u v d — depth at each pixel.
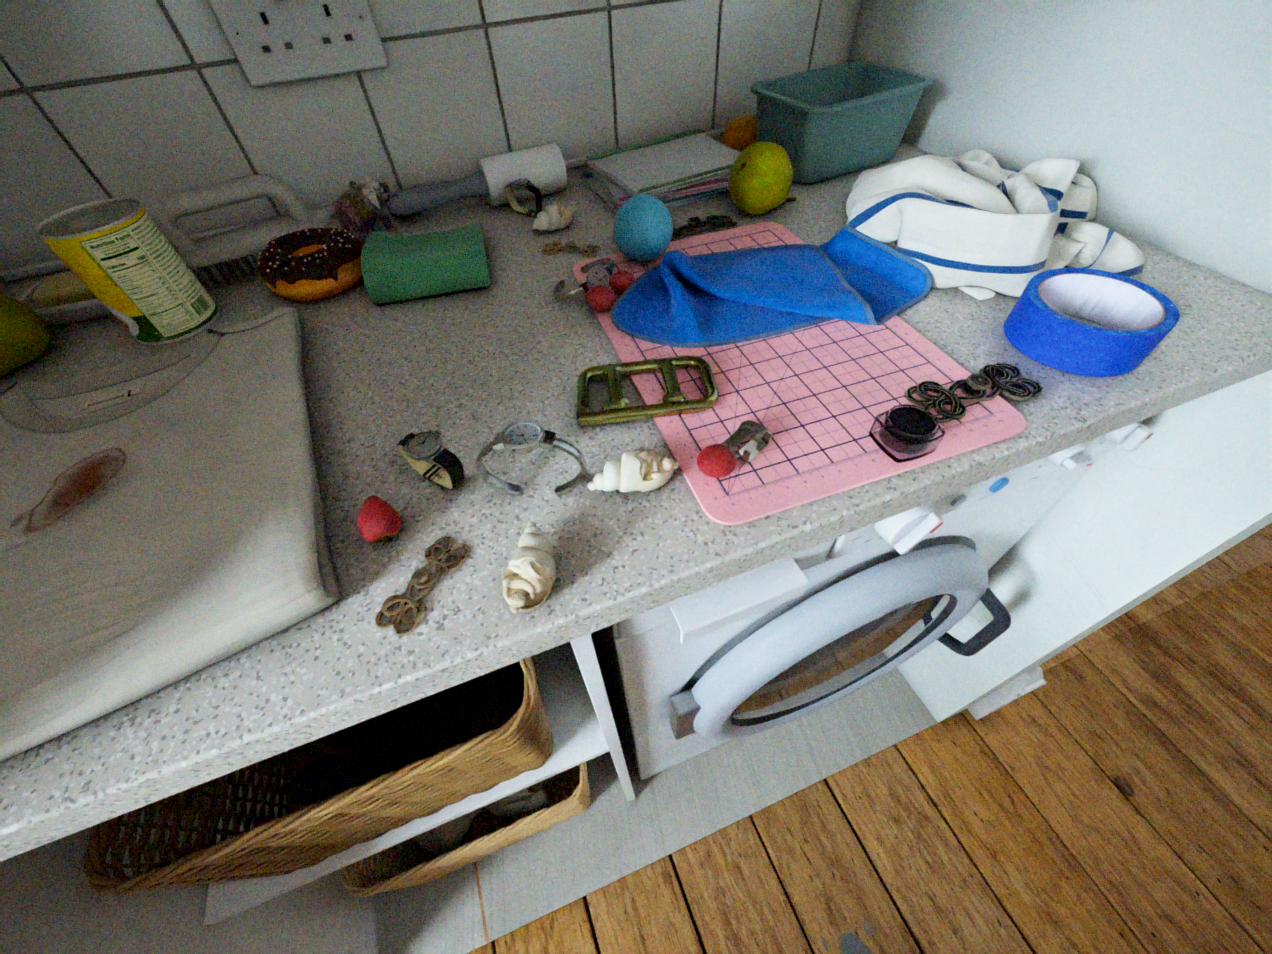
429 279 0.485
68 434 0.385
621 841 0.947
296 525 0.294
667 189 0.580
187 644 0.258
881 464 0.328
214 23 0.502
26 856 0.422
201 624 0.261
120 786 0.236
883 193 0.447
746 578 0.437
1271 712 1.023
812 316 0.436
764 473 0.329
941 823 0.937
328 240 0.515
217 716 0.253
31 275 0.583
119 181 0.558
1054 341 0.373
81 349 0.480
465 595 0.289
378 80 0.575
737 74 0.704
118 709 0.258
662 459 0.325
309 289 0.492
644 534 0.308
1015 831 0.923
